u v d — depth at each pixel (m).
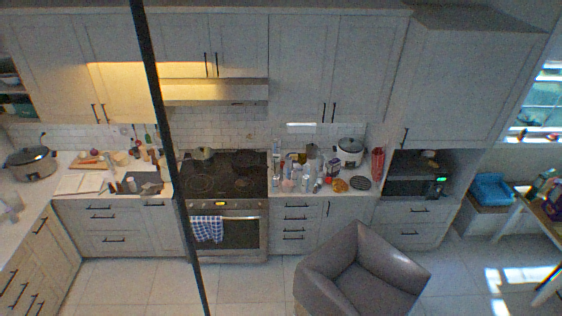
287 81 2.285
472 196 3.251
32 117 2.450
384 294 2.358
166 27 2.023
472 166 2.561
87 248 2.928
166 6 1.920
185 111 2.760
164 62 2.156
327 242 2.438
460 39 1.849
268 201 2.623
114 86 2.256
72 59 2.123
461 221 3.376
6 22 1.948
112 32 2.027
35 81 2.203
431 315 2.730
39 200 2.454
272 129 2.908
